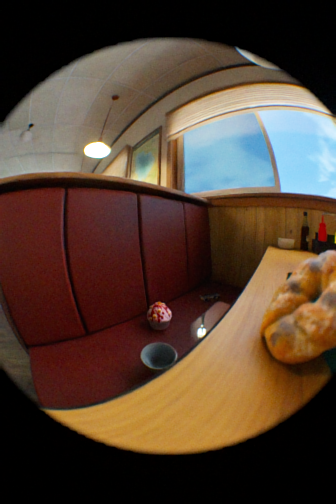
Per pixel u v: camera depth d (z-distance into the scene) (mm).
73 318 310
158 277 575
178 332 422
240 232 781
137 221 506
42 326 220
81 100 712
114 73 403
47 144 1365
